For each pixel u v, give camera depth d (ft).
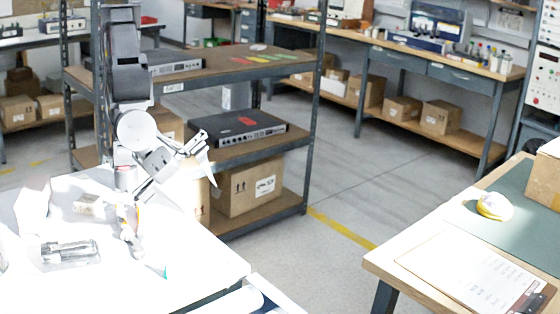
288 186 9.886
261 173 8.124
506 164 4.638
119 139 2.107
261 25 8.563
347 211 9.062
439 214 3.555
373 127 13.802
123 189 3.387
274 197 8.655
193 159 6.816
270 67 6.867
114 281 2.471
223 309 2.373
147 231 2.876
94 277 2.478
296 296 6.643
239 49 7.882
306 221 8.626
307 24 12.977
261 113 8.531
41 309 2.164
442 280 2.742
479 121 12.011
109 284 2.441
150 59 6.196
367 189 9.995
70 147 6.687
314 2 15.712
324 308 6.425
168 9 23.695
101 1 4.701
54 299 2.254
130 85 2.250
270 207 8.377
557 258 2.971
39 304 2.196
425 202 9.591
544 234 3.291
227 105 10.603
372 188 10.054
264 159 8.251
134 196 2.477
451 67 9.917
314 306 6.456
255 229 8.020
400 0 12.997
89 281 2.439
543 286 2.660
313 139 8.181
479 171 10.036
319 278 7.070
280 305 2.459
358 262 7.511
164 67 5.964
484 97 11.708
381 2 13.563
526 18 10.113
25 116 10.556
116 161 3.201
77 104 12.203
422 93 13.299
